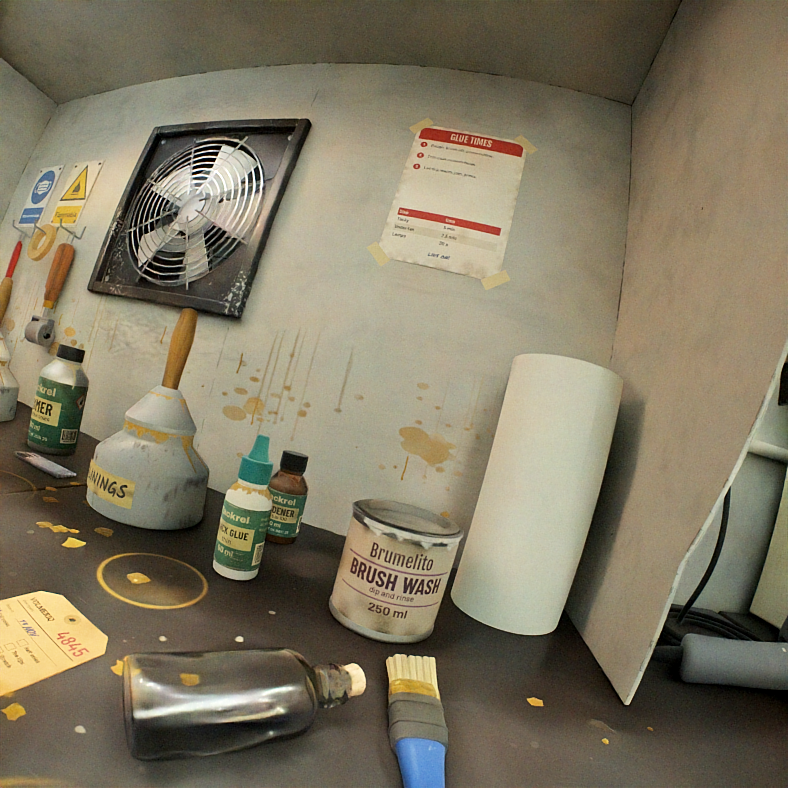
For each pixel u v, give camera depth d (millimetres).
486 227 444
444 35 413
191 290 500
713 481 187
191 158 518
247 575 269
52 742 85
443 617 294
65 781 74
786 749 132
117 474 286
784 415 431
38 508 247
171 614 196
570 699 199
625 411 344
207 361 488
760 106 158
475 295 442
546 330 427
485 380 433
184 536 309
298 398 464
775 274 155
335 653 211
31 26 388
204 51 492
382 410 448
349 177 478
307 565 334
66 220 563
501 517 307
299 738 136
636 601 230
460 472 430
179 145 533
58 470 329
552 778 131
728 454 179
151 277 555
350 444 450
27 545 194
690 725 169
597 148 431
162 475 300
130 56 496
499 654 248
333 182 481
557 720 177
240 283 471
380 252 461
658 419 274
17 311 570
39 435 362
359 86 491
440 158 460
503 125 453
